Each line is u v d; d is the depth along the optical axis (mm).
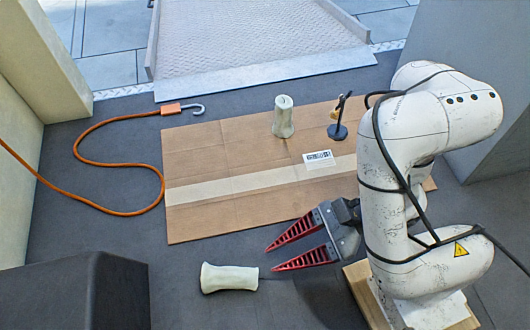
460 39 777
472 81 432
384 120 402
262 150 936
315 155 926
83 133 967
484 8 695
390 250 444
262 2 1652
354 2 2277
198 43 1300
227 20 1484
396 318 655
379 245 453
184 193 869
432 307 633
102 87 1889
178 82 1072
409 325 621
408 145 399
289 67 1103
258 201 855
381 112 408
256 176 893
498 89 700
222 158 924
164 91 1053
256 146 944
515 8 627
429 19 868
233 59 1157
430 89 430
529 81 628
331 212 678
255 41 1268
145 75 1935
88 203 854
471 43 747
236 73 1091
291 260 689
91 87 1890
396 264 447
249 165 911
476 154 799
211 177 893
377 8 2240
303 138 957
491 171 847
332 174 895
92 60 2004
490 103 411
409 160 407
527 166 874
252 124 984
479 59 734
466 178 849
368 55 1129
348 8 2243
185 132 971
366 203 450
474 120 408
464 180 858
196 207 848
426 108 402
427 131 399
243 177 892
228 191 871
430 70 466
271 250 719
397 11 2222
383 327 690
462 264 474
